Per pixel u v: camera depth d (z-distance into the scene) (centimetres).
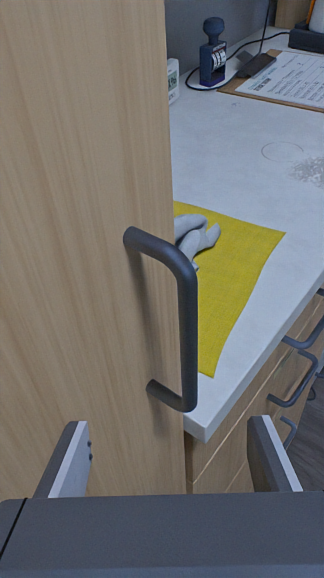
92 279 18.8
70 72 13.6
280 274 47.2
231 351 40.7
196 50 87.8
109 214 17.9
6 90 12.2
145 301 23.3
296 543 10.5
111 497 12.1
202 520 11.3
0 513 11.8
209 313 43.8
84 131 15.0
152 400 29.6
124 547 10.6
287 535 10.7
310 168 61.1
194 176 61.4
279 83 79.9
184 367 22.9
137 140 17.4
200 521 11.2
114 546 10.7
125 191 18.1
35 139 13.6
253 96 77.3
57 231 16.0
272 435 16.8
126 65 15.3
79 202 16.2
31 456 20.7
